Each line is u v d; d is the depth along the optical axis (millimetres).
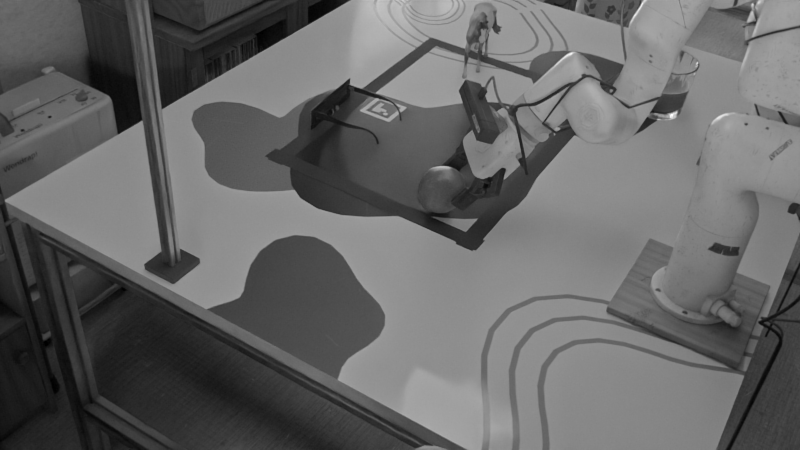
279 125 1630
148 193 1437
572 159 1606
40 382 1866
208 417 1970
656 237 1437
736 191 1140
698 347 1226
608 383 1174
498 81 1824
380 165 1548
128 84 2136
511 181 1536
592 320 1269
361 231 1396
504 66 1879
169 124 1607
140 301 2246
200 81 2009
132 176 1472
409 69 1839
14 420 1844
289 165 1528
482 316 1260
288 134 1608
